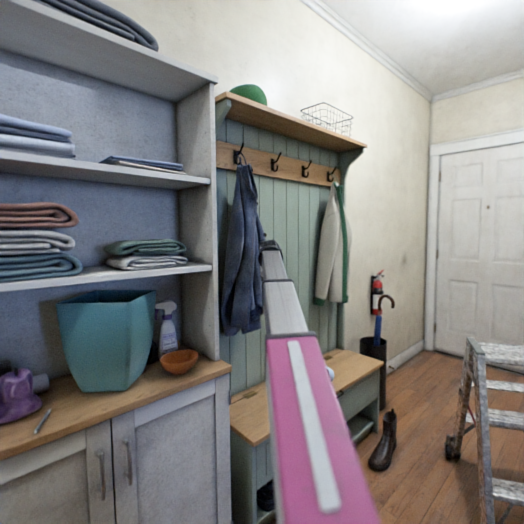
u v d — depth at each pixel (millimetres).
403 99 2749
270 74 1643
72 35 821
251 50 1547
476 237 2957
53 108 978
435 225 3190
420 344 3265
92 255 1073
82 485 809
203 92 1107
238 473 1289
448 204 3112
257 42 1571
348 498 343
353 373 1767
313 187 1887
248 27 1527
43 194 970
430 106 3184
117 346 892
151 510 944
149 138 1190
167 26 1246
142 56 919
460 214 3041
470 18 1985
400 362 2931
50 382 984
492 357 1307
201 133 1130
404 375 2744
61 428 759
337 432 420
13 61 906
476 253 2965
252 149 1520
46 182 974
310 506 333
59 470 772
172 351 1173
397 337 2896
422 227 3192
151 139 1196
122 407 857
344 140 1775
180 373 1042
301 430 419
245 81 1530
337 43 2038
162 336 1153
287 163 1695
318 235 1943
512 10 1912
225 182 1438
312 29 1859
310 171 1834
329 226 1871
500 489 1193
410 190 2944
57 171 877
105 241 1099
